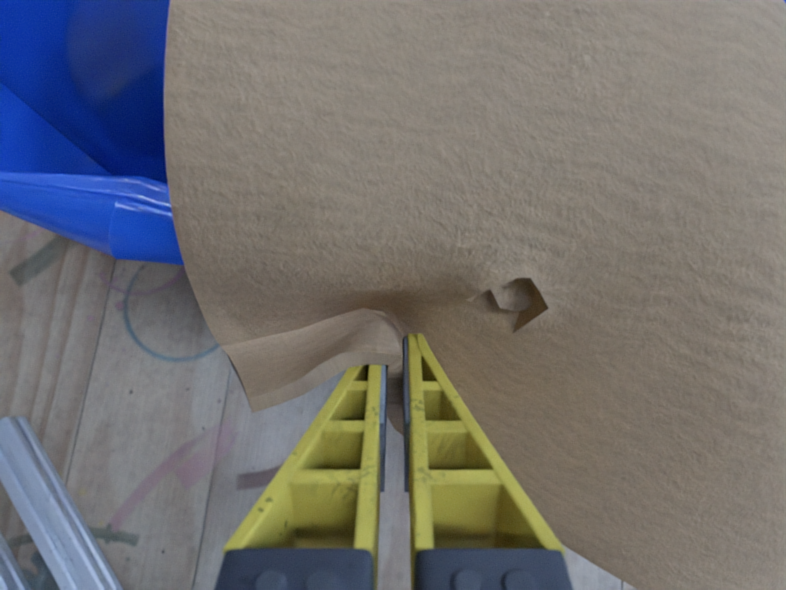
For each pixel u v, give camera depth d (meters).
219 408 0.374
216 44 0.104
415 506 0.094
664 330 0.119
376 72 0.107
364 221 0.114
